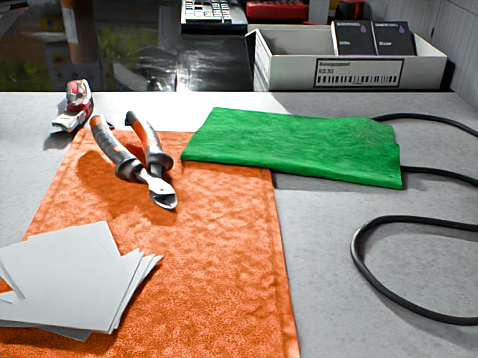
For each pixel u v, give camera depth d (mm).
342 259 463
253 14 1116
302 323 397
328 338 386
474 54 765
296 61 776
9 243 459
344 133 661
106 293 400
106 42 994
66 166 566
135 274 421
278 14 1123
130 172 533
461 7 800
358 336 389
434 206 544
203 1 1153
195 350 365
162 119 689
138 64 863
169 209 499
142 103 729
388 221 513
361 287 434
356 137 651
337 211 527
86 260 431
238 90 789
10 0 507
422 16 925
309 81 797
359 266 448
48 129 648
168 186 521
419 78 820
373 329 395
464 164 625
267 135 649
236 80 824
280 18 1129
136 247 456
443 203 549
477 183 579
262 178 566
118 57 925
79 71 823
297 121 698
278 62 773
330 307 413
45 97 730
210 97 759
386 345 383
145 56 937
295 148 627
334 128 681
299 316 403
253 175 570
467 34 782
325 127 686
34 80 782
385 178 576
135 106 719
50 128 650
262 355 364
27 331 372
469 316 412
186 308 398
